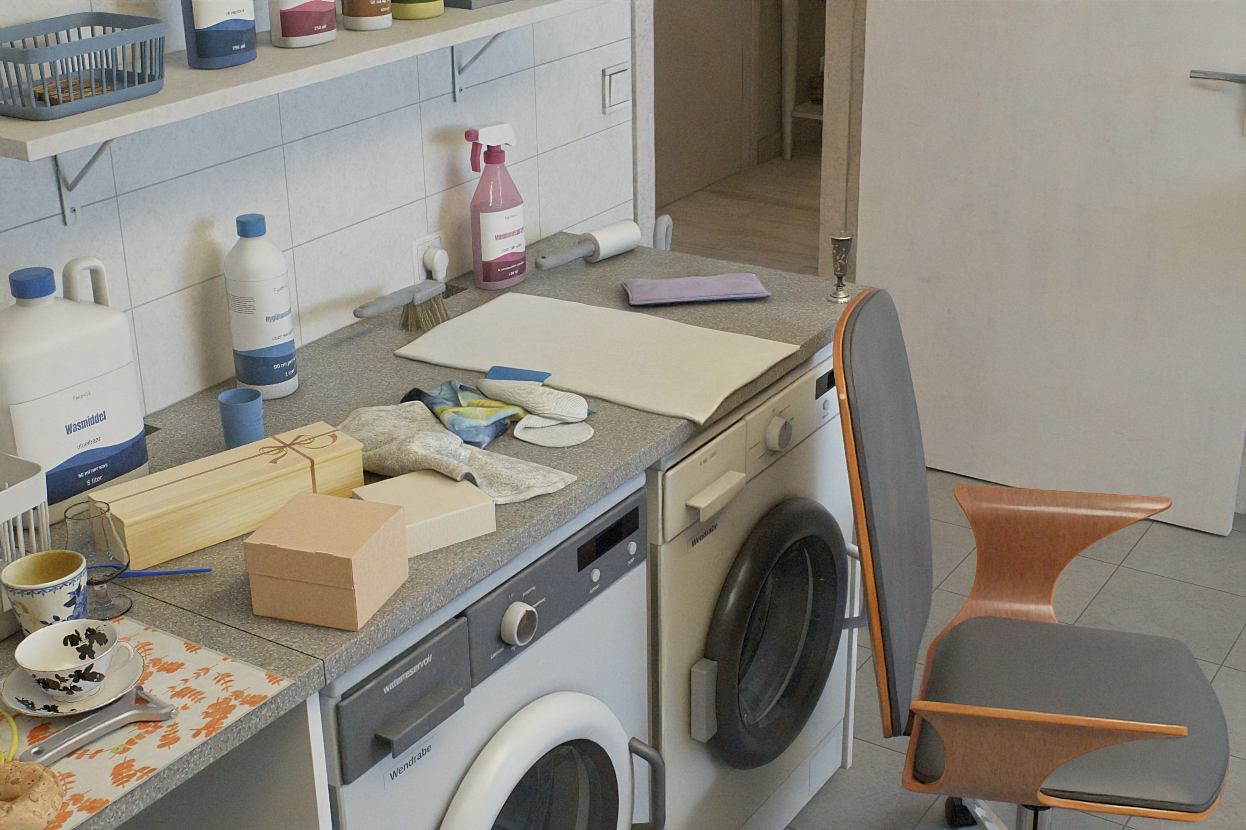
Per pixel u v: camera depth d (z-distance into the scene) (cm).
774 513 250.3
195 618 174.7
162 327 223.7
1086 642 251.1
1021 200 379.3
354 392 230.7
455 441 201.1
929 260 396.9
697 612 239.2
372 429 213.4
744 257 574.4
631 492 216.1
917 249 397.6
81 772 149.6
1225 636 341.5
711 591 241.6
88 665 155.5
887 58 385.4
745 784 265.6
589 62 295.3
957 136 382.5
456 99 265.3
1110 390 383.0
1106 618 348.9
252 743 176.4
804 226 606.4
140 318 220.1
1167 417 377.8
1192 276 363.8
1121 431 384.9
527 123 283.5
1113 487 390.7
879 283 406.2
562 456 210.3
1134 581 363.1
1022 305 387.8
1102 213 370.1
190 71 204.1
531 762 200.0
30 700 159.0
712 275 274.3
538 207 291.1
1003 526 262.7
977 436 405.7
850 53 394.3
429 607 180.1
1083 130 366.1
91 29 197.6
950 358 402.6
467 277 275.4
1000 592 263.7
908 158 391.0
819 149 707.3
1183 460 379.1
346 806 178.6
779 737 262.5
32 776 144.3
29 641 160.3
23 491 168.4
